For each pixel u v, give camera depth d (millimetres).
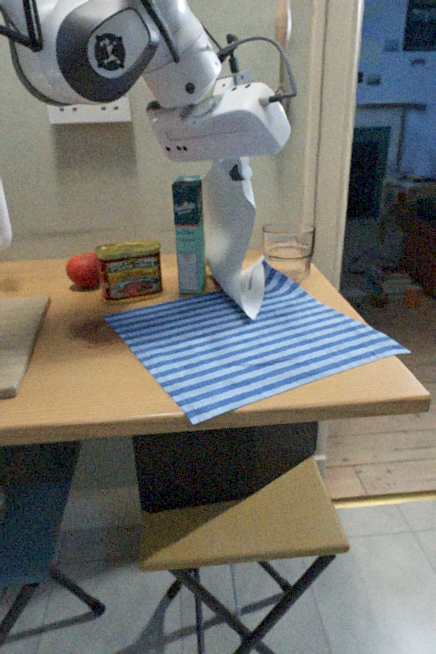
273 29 866
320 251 1030
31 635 1043
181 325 677
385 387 521
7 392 517
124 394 522
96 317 715
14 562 681
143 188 961
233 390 521
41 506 776
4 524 744
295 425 803
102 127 908
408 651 991
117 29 469
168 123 644
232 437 723
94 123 904
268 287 797
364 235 4041
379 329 2382
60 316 723
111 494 1266
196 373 556
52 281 870
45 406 505
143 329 669
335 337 631
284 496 781
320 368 559
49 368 579
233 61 630
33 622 1069
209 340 633
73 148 919
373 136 4617
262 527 725
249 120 558
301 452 842
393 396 505
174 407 497
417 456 1530
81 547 1248
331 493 1397
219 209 819
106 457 1227
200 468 737
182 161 699
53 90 526
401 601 1090
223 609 772
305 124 927
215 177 785
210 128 616
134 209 976
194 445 717
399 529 1272
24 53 529
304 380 536
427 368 2026
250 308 716
